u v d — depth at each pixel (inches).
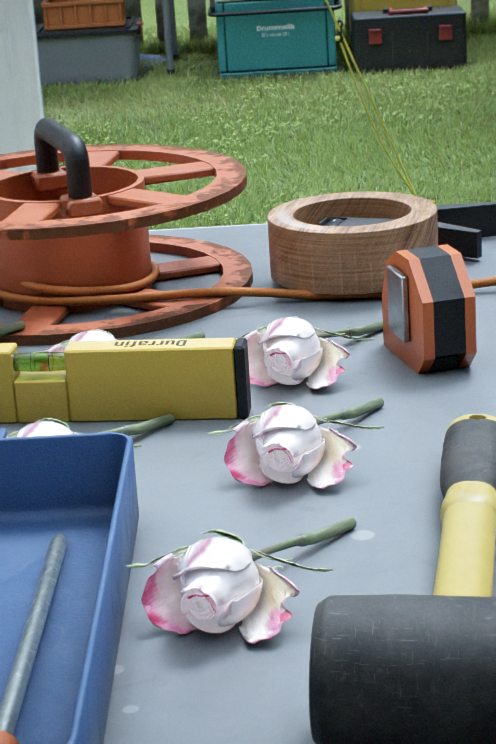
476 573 28.89
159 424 39.42
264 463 35.41
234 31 244.38
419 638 25.19
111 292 48.32
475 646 25.03
